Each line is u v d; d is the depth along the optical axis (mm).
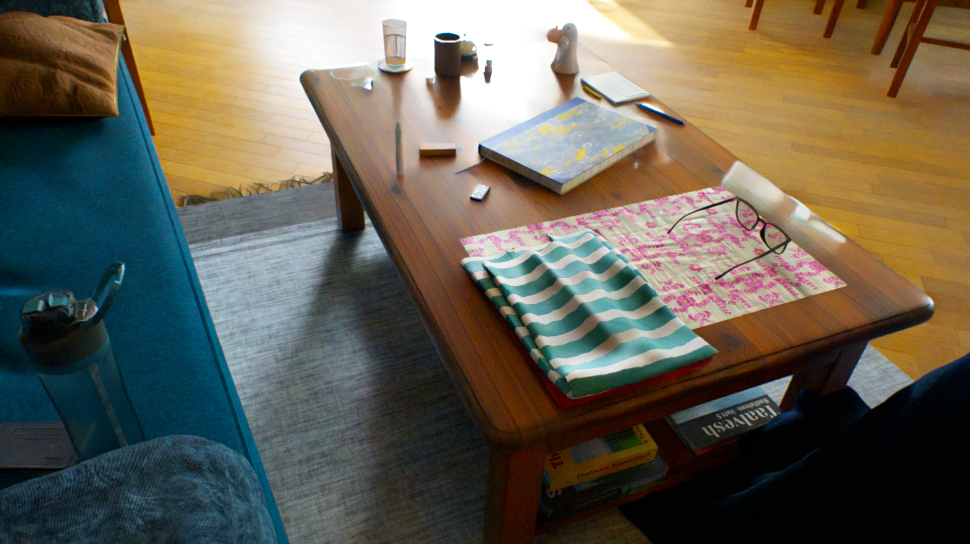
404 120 1579
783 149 2511
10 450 852
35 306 702
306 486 1344
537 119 1554
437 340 1044
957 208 2246
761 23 3556
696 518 1236
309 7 3463
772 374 1176
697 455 1290
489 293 1083
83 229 1214
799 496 1188
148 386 947
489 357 1010
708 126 2630
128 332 1025
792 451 1271
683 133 1587
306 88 1706
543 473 1082
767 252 1172
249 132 2443
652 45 3260
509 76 1796
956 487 996
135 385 947
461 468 1390
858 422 1121
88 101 1487
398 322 1712
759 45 3313
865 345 1241
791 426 1287
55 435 871
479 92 1713
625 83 1776
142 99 2309
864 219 2173
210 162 2274
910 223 2166
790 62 3160
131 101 1626
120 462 652
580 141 1481
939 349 1729
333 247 1938
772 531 1220
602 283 1118
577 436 1055
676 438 1326
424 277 1146
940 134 2651
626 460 1193
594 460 1177
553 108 1600
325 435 1439
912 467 1008
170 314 1058
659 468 1218
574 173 1377
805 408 1297
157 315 1055
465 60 1857
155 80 2734
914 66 3176
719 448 1313
